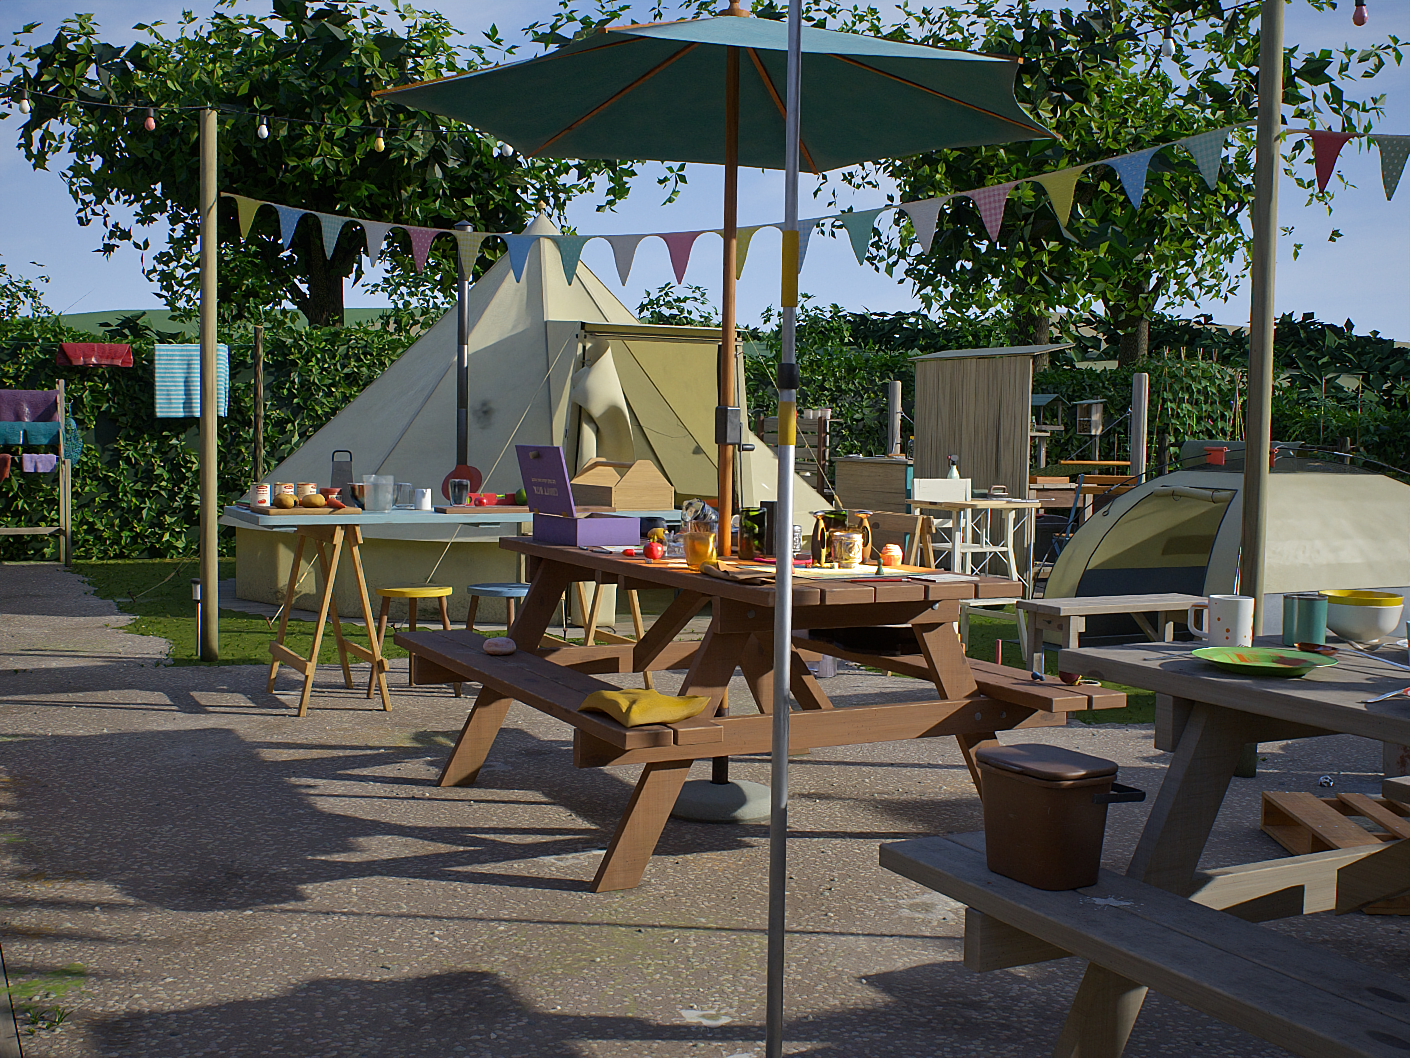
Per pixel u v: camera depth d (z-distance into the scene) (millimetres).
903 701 6496
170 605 9391
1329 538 7654
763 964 3264
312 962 3222
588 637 6433
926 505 7622
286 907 3586
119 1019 2890
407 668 7139
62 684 6529
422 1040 2824
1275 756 5488
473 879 3839
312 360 13156
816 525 4229
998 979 3195
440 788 4795
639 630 6533
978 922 2311
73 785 4732
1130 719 6161
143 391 12514
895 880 3895
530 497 5024
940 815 4566
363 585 5988
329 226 6849
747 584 3723
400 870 3904
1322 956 2022
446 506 6663
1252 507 5081
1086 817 2299
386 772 5000
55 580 10713
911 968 3254
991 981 3183
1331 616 2851
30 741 5364
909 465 11559
